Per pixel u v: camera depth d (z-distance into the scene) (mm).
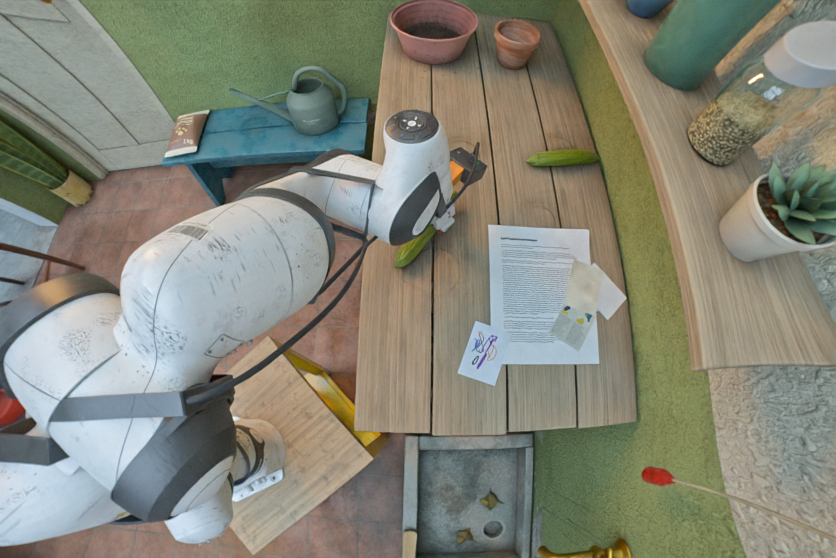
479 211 775
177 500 194
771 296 302
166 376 216
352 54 1232
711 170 356
